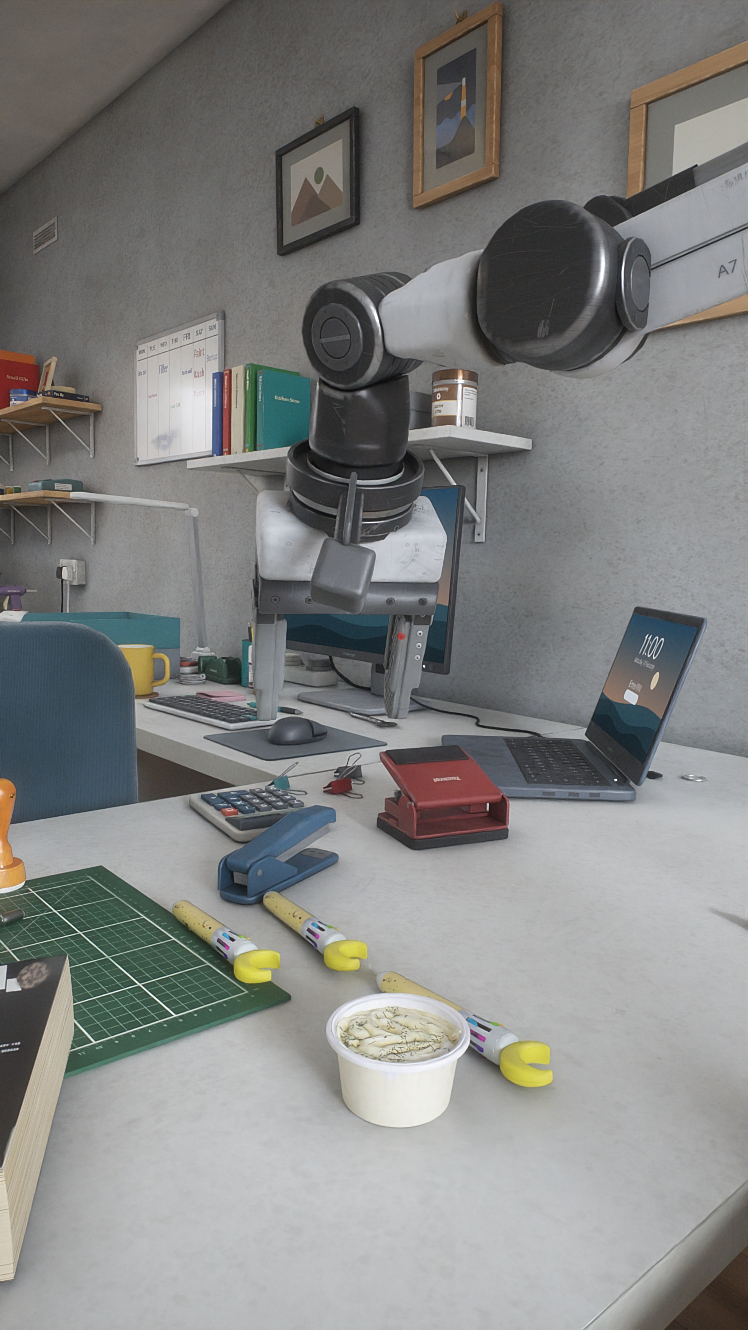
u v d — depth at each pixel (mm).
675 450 1441
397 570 462
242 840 873
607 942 667
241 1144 425
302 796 1057
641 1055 513
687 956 647
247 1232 370
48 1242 361
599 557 1561
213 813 932
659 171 1418
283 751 1289
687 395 1420
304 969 609
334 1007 558
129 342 2842
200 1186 396
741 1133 444
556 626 1640
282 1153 419
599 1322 332
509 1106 461
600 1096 472
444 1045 455
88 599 3194
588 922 704
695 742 1444
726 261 325
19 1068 391
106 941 637
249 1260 355
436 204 1805
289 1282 345
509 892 764
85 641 1039
